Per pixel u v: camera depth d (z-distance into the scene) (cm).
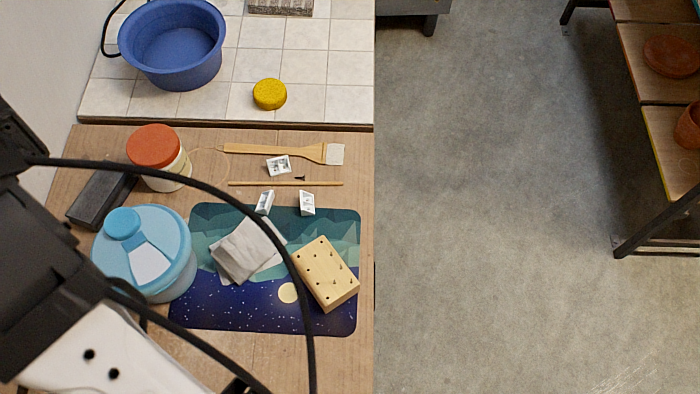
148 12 107.5
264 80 105.8
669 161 158.1
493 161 202.0
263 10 117.5
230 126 106.4
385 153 203.3
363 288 87.8
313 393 35.1
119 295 27.8
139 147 89.2
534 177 198.6
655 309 174.3
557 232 187.6
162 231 78.3
